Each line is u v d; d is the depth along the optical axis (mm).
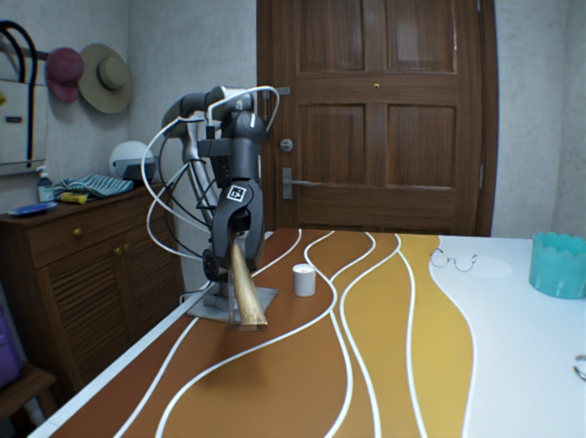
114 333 1293
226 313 669
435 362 500
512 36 1140
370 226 1524
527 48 1134
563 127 1152
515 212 1326
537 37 1108
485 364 475
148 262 1534
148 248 1541
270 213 1624
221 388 459
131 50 1619
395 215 1481
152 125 1693
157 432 361
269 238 1214
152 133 1704
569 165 1120
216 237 472
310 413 411
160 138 1698
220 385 466
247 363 522
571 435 314
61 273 1024
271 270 918
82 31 1287
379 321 642
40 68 1110
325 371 500
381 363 512
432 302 705
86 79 1336
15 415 993
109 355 1250
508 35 1144
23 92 969
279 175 1578
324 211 1564
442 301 706
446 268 892
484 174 1320
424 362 504
